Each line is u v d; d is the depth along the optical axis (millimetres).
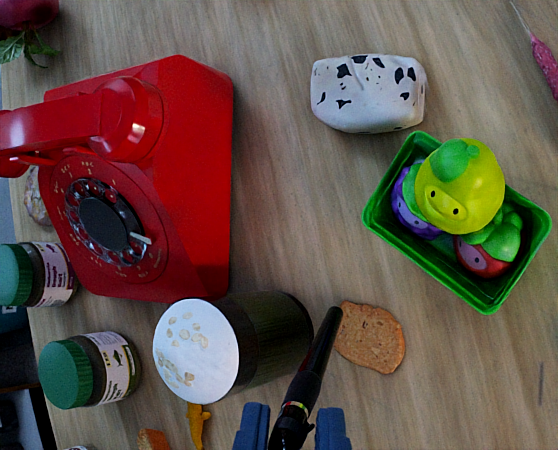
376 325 419
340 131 450
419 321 408
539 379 357
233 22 512
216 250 479
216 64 520
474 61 392
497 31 383
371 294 430
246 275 491
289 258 469
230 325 365
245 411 227
